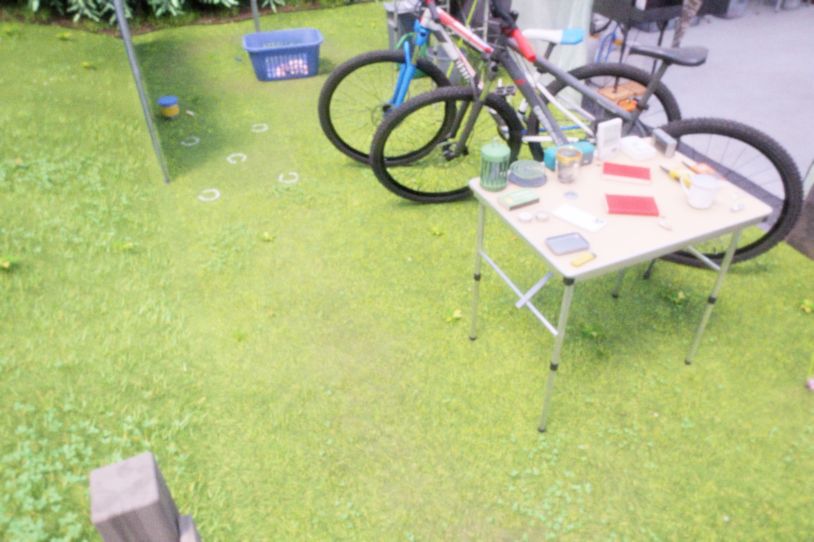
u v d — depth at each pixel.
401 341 2.396
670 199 1.876
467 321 2.481
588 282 2.666
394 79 4.591
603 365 2.280
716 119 2.271
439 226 3.026
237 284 2.689
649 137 2.412
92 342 2.242
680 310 2.514
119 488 0.851
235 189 3.339
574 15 3.840
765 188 3.271
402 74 3.114
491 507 1.833
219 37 5.478
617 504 1.833
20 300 2.357
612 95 4.233
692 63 2.112
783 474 1.900
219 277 2.730
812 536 1.737
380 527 1.788
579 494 1.862
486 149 1.862
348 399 2.170
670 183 1.952
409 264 2.786
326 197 3.258
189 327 2.475
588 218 1.784
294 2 6.270
